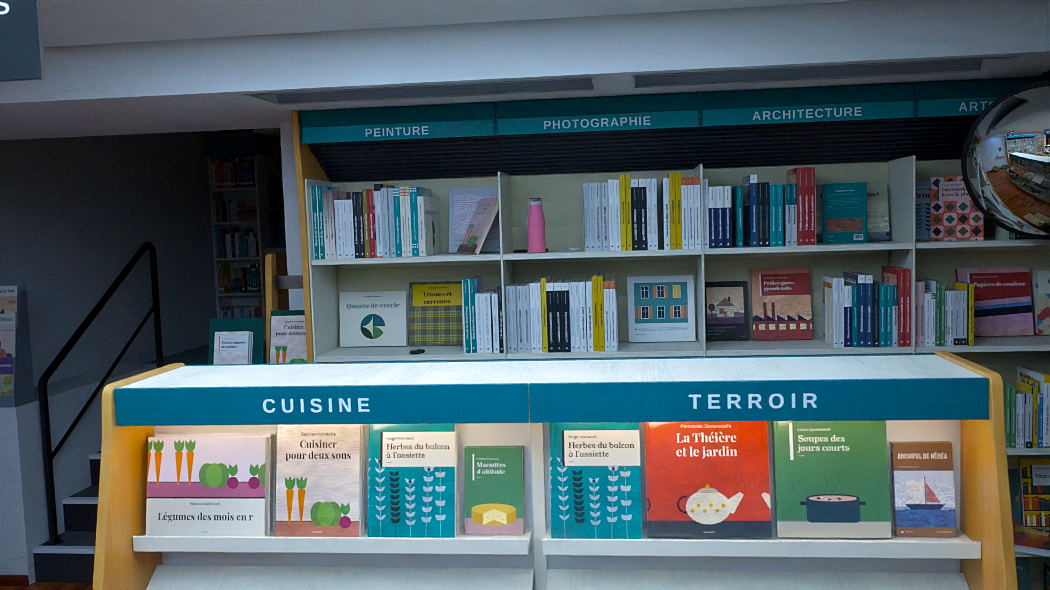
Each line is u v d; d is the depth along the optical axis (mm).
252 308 7786
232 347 4041
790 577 2152
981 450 2000
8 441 4824
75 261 5856
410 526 2184
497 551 2131
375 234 3781
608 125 3576
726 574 2174
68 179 5803
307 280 3777
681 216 3629
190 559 2361
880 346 3586
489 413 2070
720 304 3907
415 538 2152
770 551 2062
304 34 3107
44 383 4930
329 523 2218
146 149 6752
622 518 2139
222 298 7883
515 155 3849
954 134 3624
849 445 2112
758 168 3885
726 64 2964
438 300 4048
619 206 3649
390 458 2210
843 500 2102
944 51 2888
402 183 4057
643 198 3638
